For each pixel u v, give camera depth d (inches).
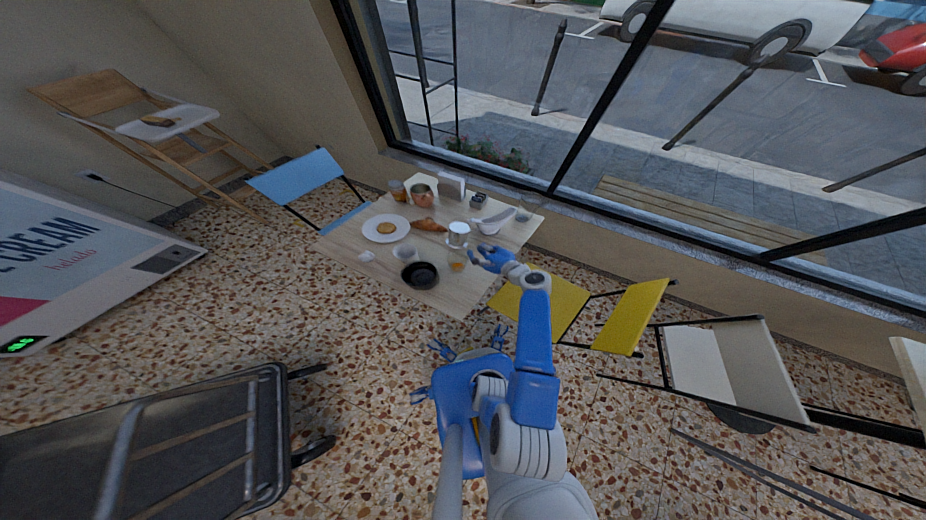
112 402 41.95
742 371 24.51
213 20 38.33
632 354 21.36
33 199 34.01
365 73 38.81
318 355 47.97
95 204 48.03
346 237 30.89
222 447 31.30
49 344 46.47
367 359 48.05
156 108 50.97
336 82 39.44
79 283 42.58
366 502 36.75
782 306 43.85
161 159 47.97
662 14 20.41
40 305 40.36
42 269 38.31
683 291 53.03
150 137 38.93
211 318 50.88
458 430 23.20
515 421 11.17
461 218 33.85
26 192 33.26
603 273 60.86
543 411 11.31
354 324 51.80
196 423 32.53
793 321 46.49
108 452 30.42
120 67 44.74
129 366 45.13
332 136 55.25
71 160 46.28
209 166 63.83
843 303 37.55
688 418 45.33
